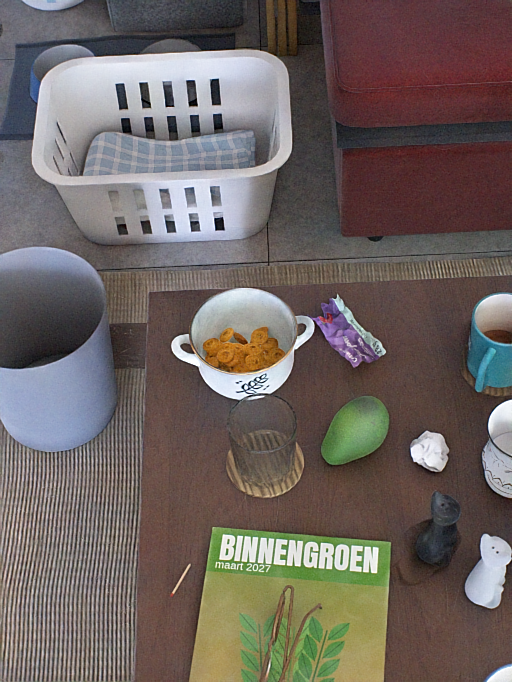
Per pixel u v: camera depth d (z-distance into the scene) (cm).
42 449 201.3
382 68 192.7
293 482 145.6
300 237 228.4
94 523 193.8
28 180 240.5
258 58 226.1
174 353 150.5
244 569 139.2
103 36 265.0
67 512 195.2
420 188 207.8
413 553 139.8
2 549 191.8
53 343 211.1
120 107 251.5
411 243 226.3
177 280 222.8
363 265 223.0
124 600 185.7
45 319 206.2
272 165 209.4
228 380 149.0
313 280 221.4
